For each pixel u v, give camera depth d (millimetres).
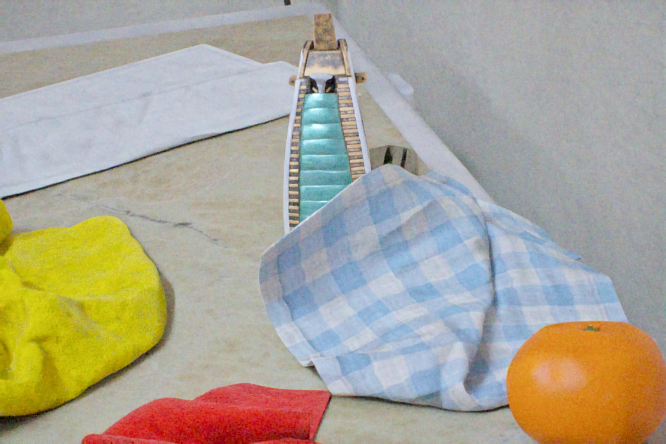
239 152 966
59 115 1065
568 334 586
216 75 1128
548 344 583
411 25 1438
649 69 858
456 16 1266
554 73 1030
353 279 717
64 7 1752
